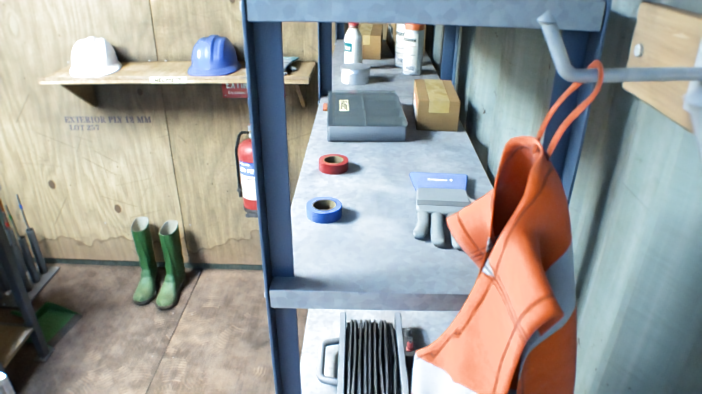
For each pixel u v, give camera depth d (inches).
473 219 17.40
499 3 20.23
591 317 22.81
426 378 19.79
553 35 13.03
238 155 102.01
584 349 23.39
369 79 65.32
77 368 87.72
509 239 15.05
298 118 98.23
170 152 101.83
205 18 89.44
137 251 105.24
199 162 102.81
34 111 97.79
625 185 20.05
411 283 27.93
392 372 39.69
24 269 103.53
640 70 13.47
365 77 62.75
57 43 91.43
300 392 32.67
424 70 70.15
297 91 87.93
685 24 14.45
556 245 15.23
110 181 105.06
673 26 15.07
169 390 84.41
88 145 101.22
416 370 20.15
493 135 41.46
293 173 103.76
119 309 102.28
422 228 32.05
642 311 19.18
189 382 86.15
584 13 20.32
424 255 30.35
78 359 89.64
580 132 22.95
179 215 108.74
